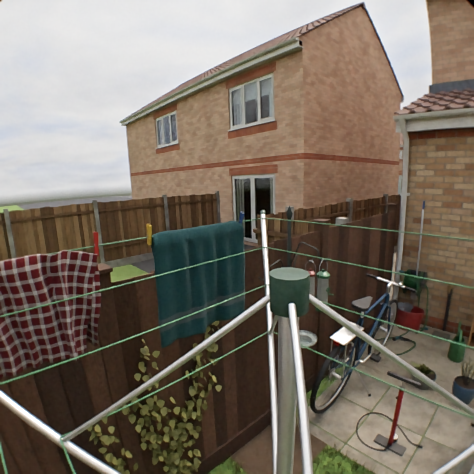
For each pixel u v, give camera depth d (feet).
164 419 5.128
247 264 6.067
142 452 4.912
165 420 5.143
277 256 6.716
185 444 5.399
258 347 6.707
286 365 1.523
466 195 10.092
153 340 4.770
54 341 2.582
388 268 11.903
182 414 5.186
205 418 5.853
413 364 8.547
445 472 1.689
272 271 1.503
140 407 4.764
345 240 8.889
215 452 6.152
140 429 4.616
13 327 2.386
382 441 6.534
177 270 3.094
